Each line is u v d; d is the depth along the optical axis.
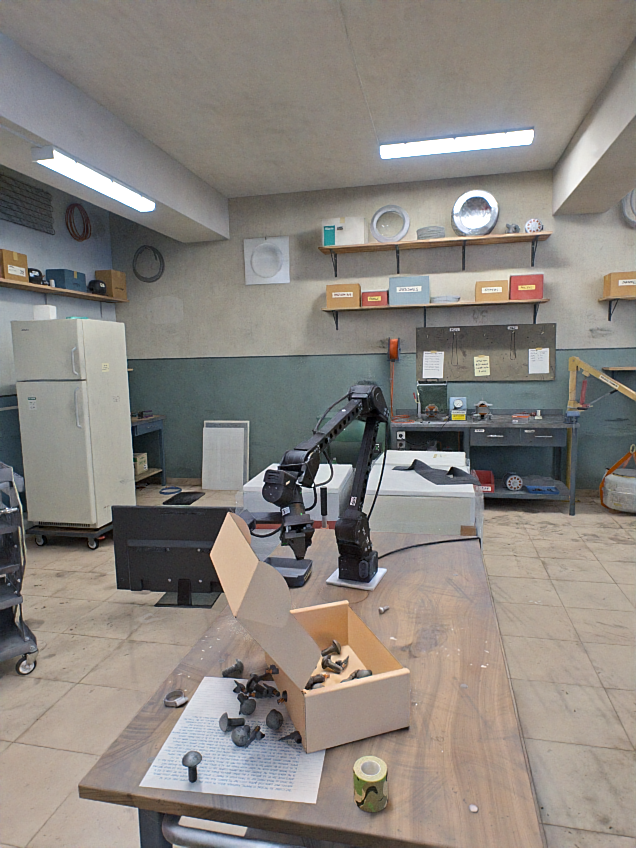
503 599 3.342
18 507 2.516
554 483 5.374
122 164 4.021
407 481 2.871
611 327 5.363
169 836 0.811
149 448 6.617
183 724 0.987
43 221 5.313
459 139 4.416
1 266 4.526
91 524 4.358
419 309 5.736
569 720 2.236
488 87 3.646
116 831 1.759
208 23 2.879
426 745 0.921
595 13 2.869
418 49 3.171
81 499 4.287
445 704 1.028
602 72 3.483
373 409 1.663
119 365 4.648
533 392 5.592
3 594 2.738
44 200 5.325
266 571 0.850
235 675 1.137
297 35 3.005
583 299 5.387
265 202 5.950
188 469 6.538
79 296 5.660
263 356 6.166
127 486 4.773
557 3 2.779
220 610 3.281
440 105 3.895
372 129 4.245
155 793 0.833
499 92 3.720
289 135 4.363
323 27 2.937
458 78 3.517
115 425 4.593
